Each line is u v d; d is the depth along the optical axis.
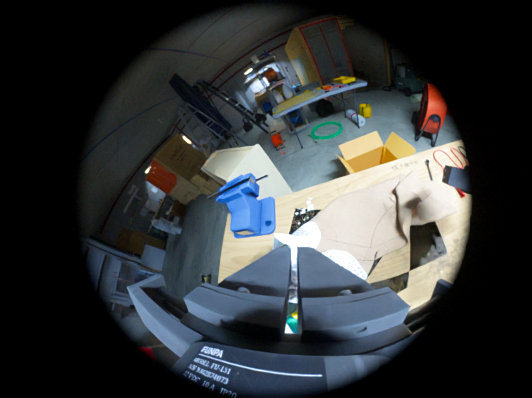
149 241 3.117
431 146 0.619
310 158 1.657
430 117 0.411
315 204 0.305
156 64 0.661
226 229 0.445
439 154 0.128
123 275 1.812
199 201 3.172
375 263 0.162
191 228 2.640
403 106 1.053
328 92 1.055
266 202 0.383
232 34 1.125
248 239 0.363
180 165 2.548
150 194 3.810
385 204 0.183
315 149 1.700
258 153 0.883
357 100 1.825
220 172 1.064
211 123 2.397
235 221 0.328
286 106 1.412
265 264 0.069
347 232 0.222
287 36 1.873
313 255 0.078
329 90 1.083
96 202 1.143
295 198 0.349
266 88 1.473
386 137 1.086
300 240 0.110
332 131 1.711
